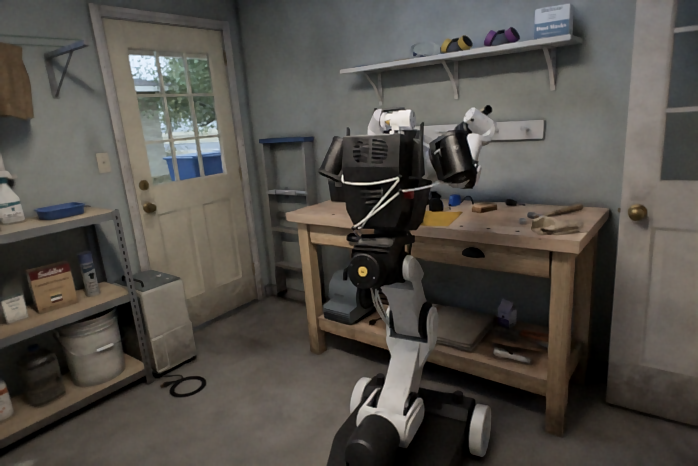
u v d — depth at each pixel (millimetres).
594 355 2326
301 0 2891
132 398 2459
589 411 2083
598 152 2092
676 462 1760
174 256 3056
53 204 2454
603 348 2290
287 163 3319
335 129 2978
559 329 1825
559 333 1829
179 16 2898
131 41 2694
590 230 1794
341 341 2904
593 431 1957
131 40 2694
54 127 2422
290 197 3387
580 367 2264
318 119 3044
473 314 2466
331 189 2766
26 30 2283
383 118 1599
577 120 2112
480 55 2187
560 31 1939
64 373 2580
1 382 2166
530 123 2221
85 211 2401
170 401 2406
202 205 3186
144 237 2875
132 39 2698
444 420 1838
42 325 2133
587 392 2217
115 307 2486
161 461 1976
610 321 2239
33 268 2272
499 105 2309
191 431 2156
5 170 2259
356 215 1507
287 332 3083
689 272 1806
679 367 1915
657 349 1940
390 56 2610
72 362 2386
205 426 2184
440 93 2483
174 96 2951
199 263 3215
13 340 2047
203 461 1957
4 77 2033
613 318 2008
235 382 2536
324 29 2839
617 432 1940
